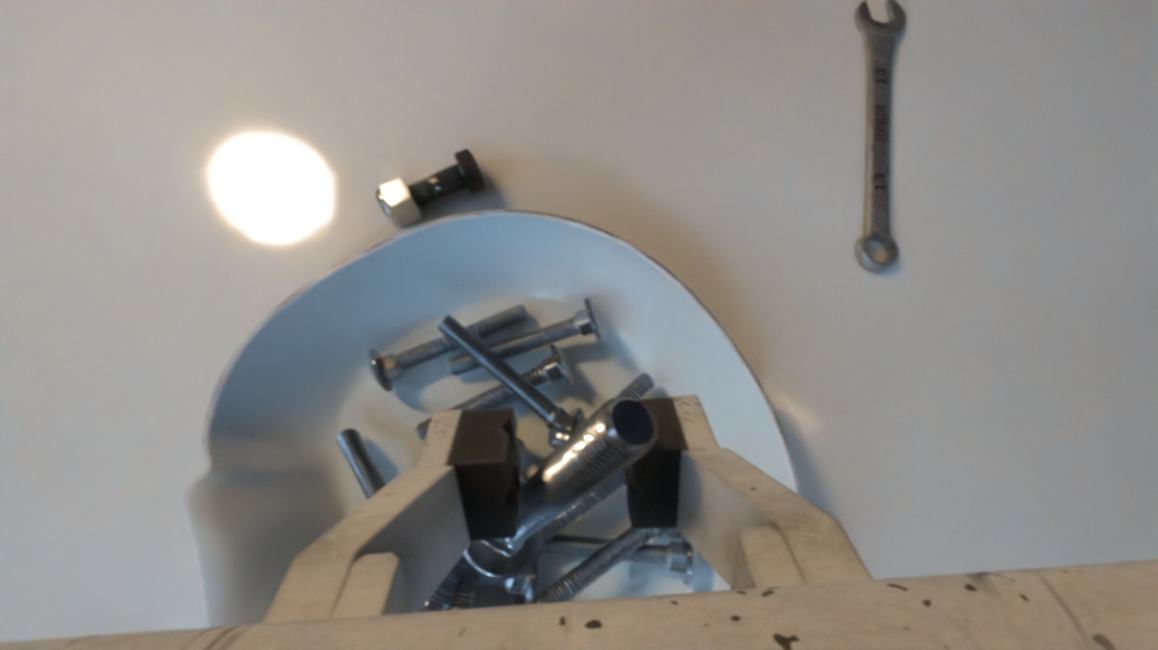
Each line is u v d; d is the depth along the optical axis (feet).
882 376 0.887
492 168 0.954
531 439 0.825
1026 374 0.896
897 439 0.863
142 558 0.786
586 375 0.851
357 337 0.827
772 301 0.912
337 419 0.822
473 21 1.027
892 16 1.043
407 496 0.251
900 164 0.983
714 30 1.040
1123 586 0.167
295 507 0.739
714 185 0.960
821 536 0.217
